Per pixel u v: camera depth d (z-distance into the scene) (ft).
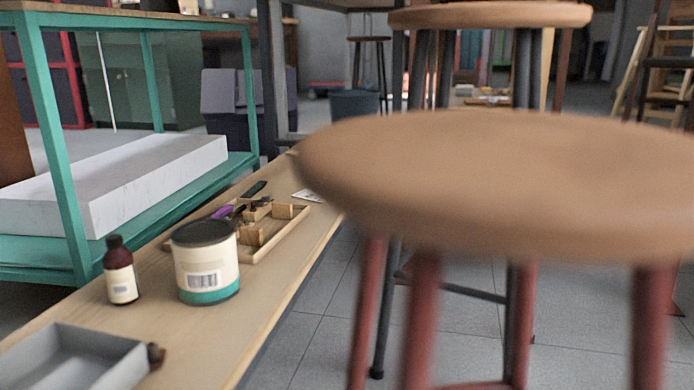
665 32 9.554
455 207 0.666
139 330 2.300
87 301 2.561
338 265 4.195
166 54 9.654
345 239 4.731
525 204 0.659
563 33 7.024
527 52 2.009
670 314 3.383
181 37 10.099
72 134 10.186
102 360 2.069
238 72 7.879
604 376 2.795
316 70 16.514
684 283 3.816
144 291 2.655
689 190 0.696
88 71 10.245
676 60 7.019
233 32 14.750
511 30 14.581
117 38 9.807
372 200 0.733
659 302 0.924
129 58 9.894
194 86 10.721
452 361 2.942
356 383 1.610
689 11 10.623
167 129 10.424
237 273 2.614
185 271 2.436
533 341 3.088
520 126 1.187
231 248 2.515
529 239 0.635
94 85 10.326
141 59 9.832
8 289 3.867
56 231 3.654
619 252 0.628
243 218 3.593
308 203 4.021
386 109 9.859
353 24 15.685
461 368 2.879
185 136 5.829
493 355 2.992
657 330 0.940
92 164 4.579
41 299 3.711
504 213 0.641
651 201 0.660
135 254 3.113
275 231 3.403
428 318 0.873
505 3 1.848
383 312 2.664
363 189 0.751
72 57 10.241
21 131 6.790
